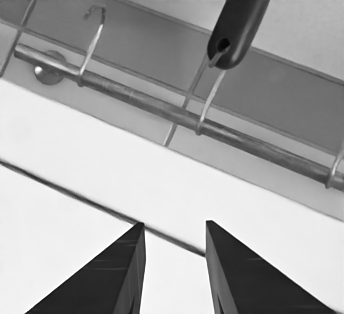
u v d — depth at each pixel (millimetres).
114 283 191
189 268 420
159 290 423
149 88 765
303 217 412
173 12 765
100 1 784
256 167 733
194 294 419
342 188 682
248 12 680
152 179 433
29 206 446
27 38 801
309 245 410
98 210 436
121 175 438
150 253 426
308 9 733
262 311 177
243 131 739
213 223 216
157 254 425
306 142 725
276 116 732
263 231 416
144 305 425
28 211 446
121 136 440
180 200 428
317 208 716
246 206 419
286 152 696
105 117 773
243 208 420
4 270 446
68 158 446
